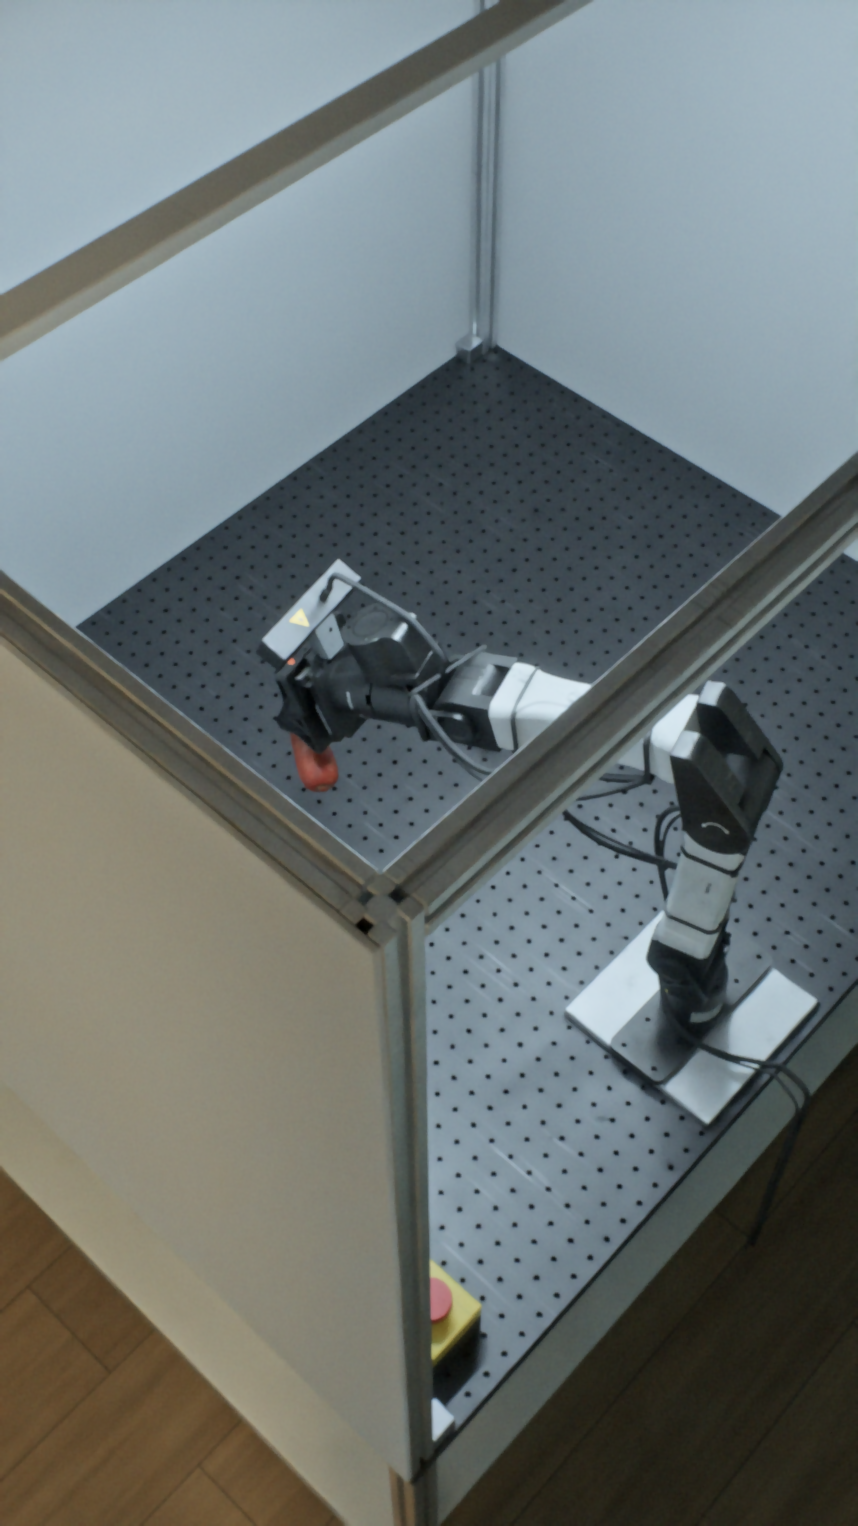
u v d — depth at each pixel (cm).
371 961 79.8
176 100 178.3
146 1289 221.1
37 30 160.4
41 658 89.9
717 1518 226.1
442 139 215.7
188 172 185.4
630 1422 233.5
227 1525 225.4
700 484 230.0
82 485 200.7
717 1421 233.6
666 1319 242.0
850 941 187.3
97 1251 224.1
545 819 86.3
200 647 212.4
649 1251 224.3
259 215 197.8
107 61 168.7
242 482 224.1
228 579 219.3
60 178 172.4
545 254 228.1
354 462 232.4
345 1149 102.1
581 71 204.0
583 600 217.3
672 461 232.7
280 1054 99.6
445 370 243.7
